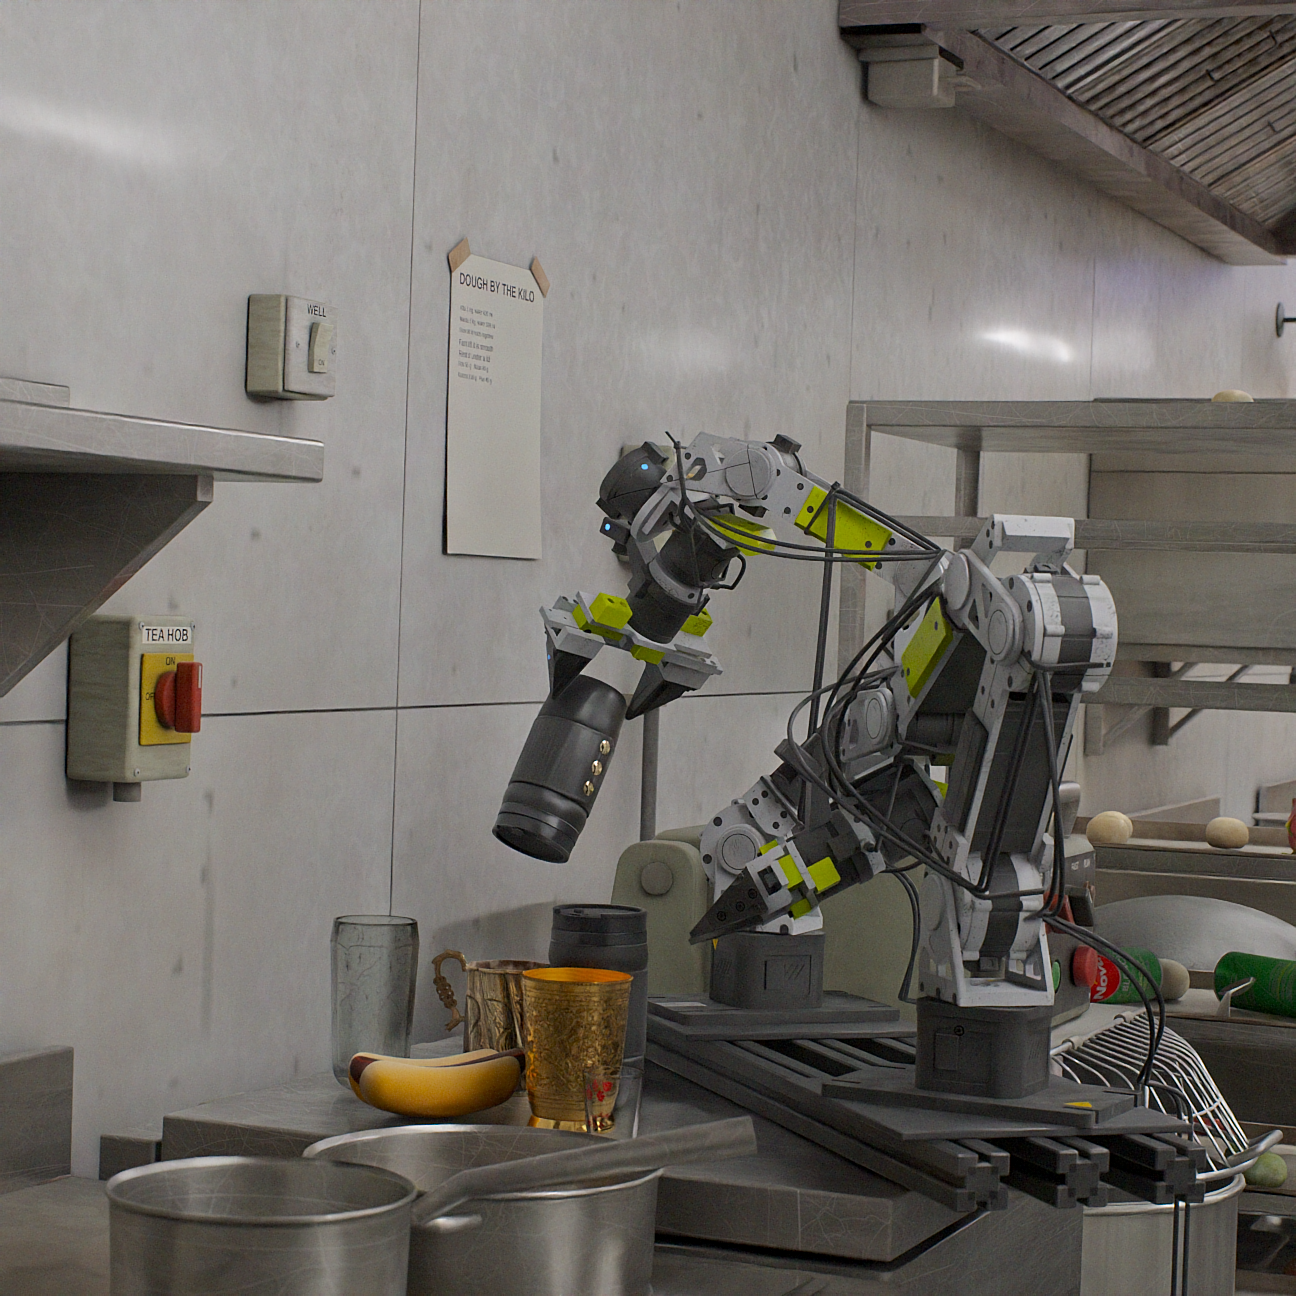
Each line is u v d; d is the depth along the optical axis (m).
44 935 2.258
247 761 2.528
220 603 2.478
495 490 2.945
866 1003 2.605
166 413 2.389
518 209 2.979
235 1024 2.526
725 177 3.496
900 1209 2.034
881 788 2.352
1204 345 5.921
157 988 2.410
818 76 3.779
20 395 2.180
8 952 2.216
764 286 3.629
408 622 2.792
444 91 2.820
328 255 2.625
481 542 2.917
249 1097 2.337
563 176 3.076
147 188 2.351
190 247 2.413
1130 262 5.332
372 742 2.735
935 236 4.258
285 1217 1.560
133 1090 2.382
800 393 3.762
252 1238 1.560
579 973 2.278
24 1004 2.237
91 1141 2.329
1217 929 3.860
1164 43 4.461
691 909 2.829
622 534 2.662
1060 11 3.717
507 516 2.970
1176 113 4.842
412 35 2.755
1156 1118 2.110
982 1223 2.216
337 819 2.679
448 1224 1.755
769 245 3.639
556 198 3.062
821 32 3.783
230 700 2.498
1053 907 2.766
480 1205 1.792
